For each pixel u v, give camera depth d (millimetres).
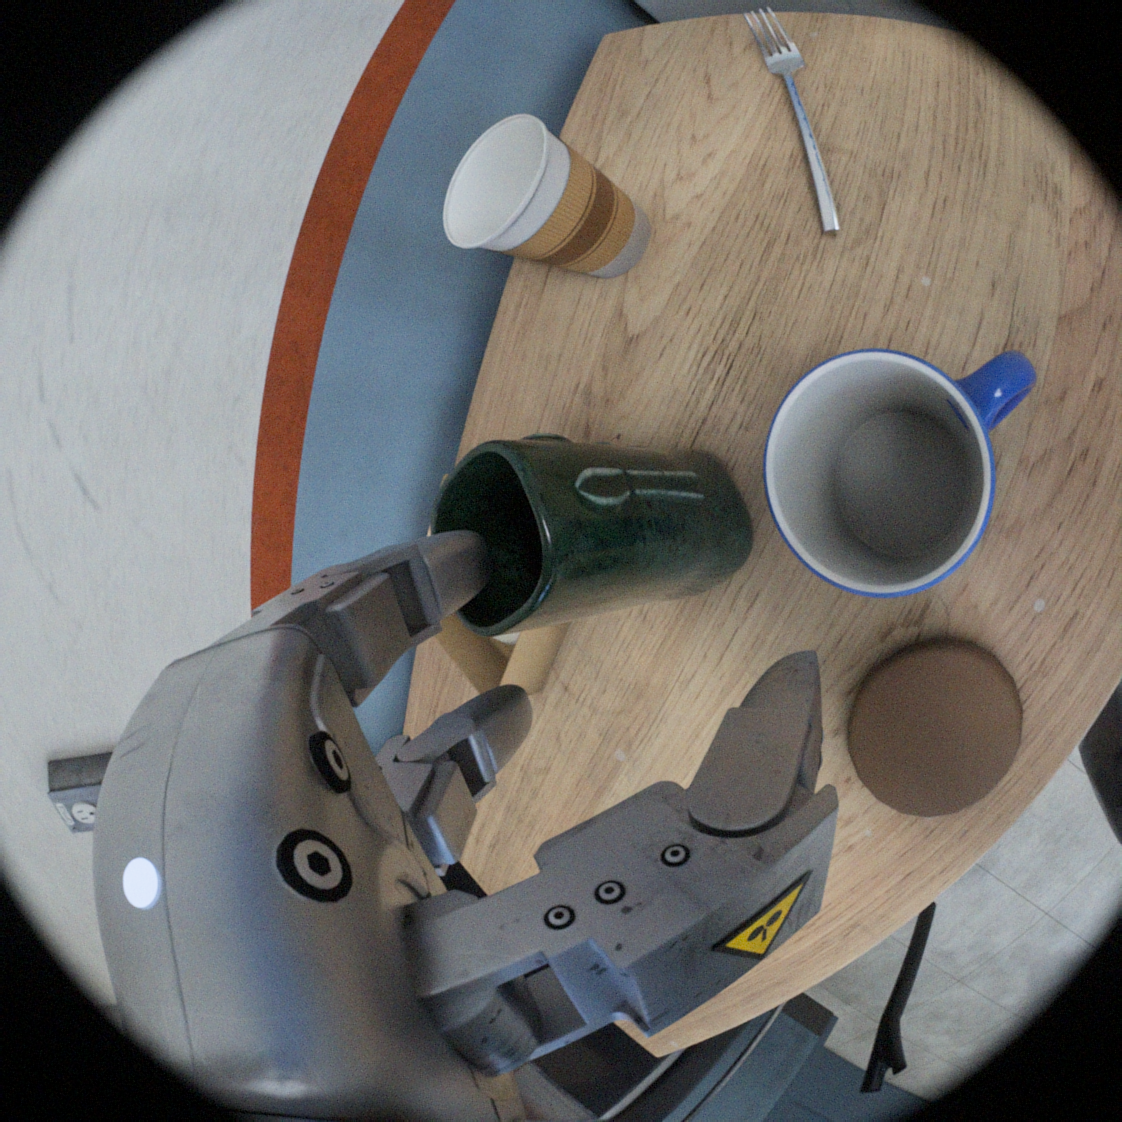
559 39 270
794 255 222
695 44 222
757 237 234
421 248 332
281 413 327
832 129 184
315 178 244
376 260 314
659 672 313
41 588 220
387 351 363
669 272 278
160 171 162
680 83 240
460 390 431
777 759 63
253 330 278
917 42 118
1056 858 522
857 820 223
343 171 254
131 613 294
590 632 350
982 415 115
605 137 293
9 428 162
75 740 273
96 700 286
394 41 202
